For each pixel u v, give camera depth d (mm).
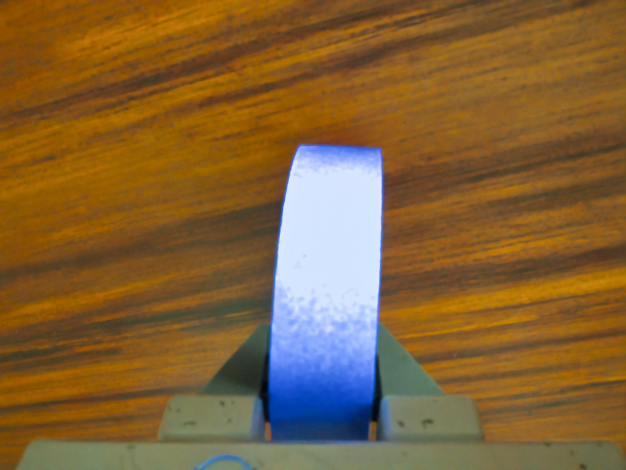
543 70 173
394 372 126
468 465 92
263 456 94
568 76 173
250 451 95
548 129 182
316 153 142
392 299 218
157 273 225
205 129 195
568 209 193
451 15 169
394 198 199
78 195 212
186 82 188
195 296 228
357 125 188
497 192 193
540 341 220
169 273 224
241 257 217
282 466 93
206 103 190
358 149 147
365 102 184
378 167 134
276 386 117
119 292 231
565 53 170
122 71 188
